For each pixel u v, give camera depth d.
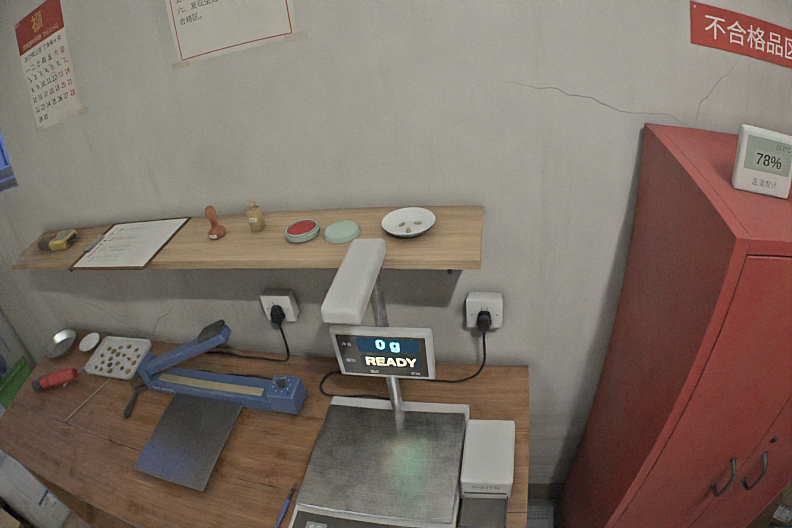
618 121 0.781
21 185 1.167
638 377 0.818
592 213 0.912
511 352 1.192
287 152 0.960
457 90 0.817
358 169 0.958
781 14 0.517
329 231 0.911
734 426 0.618
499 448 0.885
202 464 1.001
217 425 1.102
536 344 1.160
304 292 1.196
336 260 0.858
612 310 1.050
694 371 0.559
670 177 0.645
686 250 0.593
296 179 0.998
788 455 0.655
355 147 0.928
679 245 0.622
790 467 0.682
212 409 1.148
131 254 0.992
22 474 1.330
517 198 0.930
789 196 0.490
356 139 0.917
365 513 0.823
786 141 0.434
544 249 0.989
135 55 0.854
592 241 0.952
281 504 0.931
